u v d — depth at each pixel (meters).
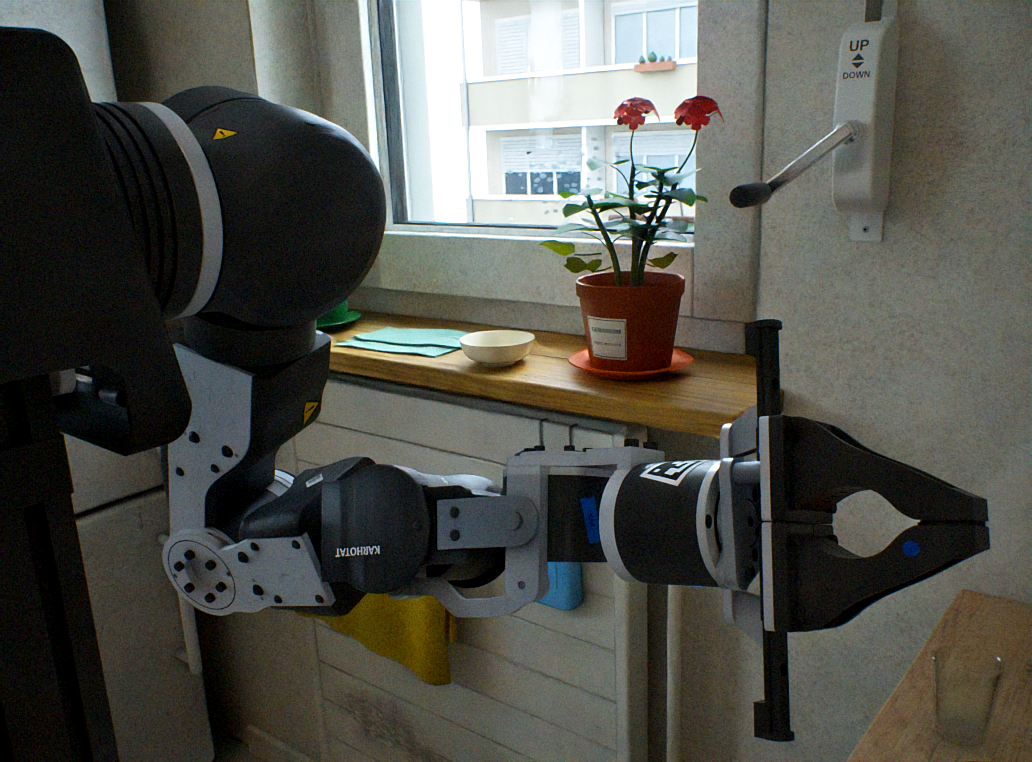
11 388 0.368
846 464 0.363
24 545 0.371
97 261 0.346
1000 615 0.861
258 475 0.559
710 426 0.928
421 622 1.251
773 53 0.921
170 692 1.702
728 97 1.063
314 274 0.441
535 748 1.268
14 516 0.367
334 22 1.414
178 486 0.527
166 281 0.388
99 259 0.347
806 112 0.915
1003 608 0.873
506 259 1.319
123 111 0.386
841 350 0.951
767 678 0.381
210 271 0.401
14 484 0.363
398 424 1.281
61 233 0.335
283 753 1.809
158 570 1.647
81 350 0.347
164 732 1.704
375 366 1.214
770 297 0.984
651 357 1.040
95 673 0.403
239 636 1.833
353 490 0.480
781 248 0.964
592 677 1.171
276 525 0.499
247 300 0.425
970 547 0.333
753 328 0.406
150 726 1.679
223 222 0.396
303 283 0.438
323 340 0.512
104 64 1.446
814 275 0.949
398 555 0.460
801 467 0.374
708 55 1.065
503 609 0.446
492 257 1.334
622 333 1.026
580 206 1.023
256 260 0.412
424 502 0.457
